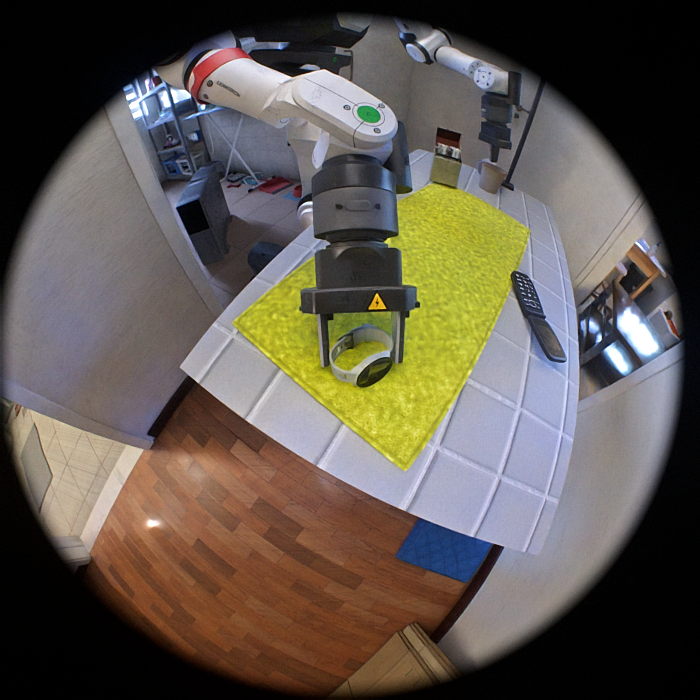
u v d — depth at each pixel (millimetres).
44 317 312
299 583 677
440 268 374
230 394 286
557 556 379
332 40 192
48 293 304
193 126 1649
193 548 710
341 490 861
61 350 393
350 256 227
